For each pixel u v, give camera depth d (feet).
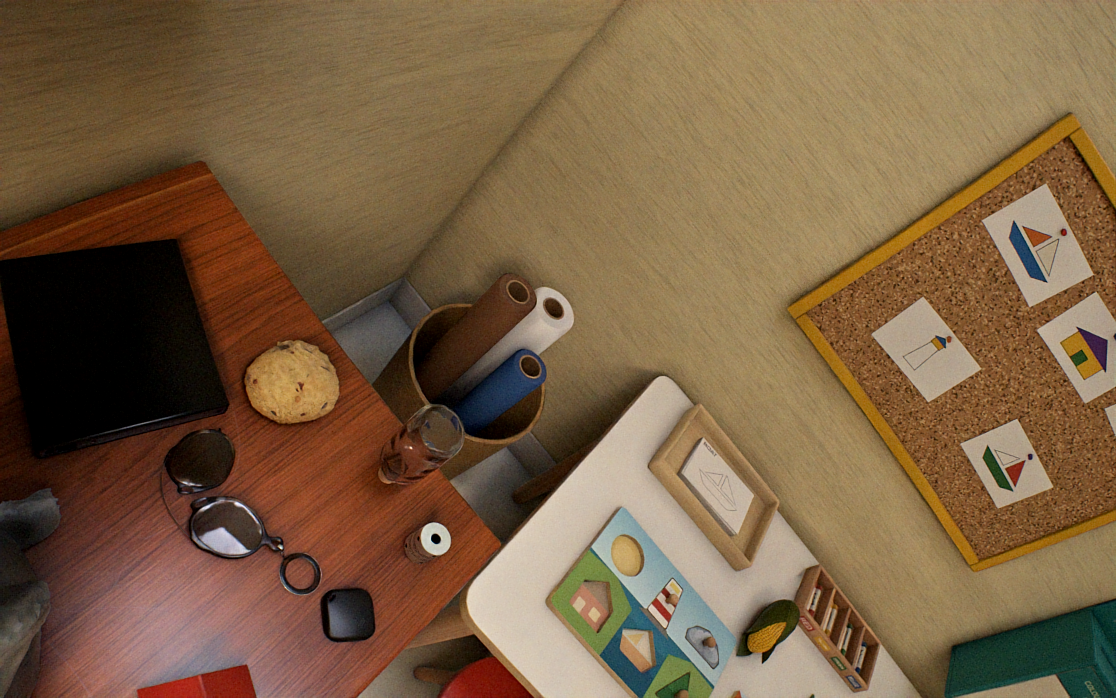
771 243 3.389
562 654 2.695
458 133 3.271
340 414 1.685
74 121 1.313
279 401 1.517
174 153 1.732
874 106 2.814
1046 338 2.758
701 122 3.299
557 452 4.972
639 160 3.580
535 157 3.926
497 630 2.581
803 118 3.017
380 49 2.084
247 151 2.025
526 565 2.815
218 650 1.231
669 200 3.593
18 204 1.367
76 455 1.232
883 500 3.670
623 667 2.783
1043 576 3.269
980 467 3.206
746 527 3.764
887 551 3.800
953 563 3.576
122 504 1.251
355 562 1.519
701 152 3.373
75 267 1.354
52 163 1.360
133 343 1.372
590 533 3.106
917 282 3.018
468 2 2.207
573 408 4.679
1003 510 3.227
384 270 4.478
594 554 3.001
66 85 1.207
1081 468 2.886
